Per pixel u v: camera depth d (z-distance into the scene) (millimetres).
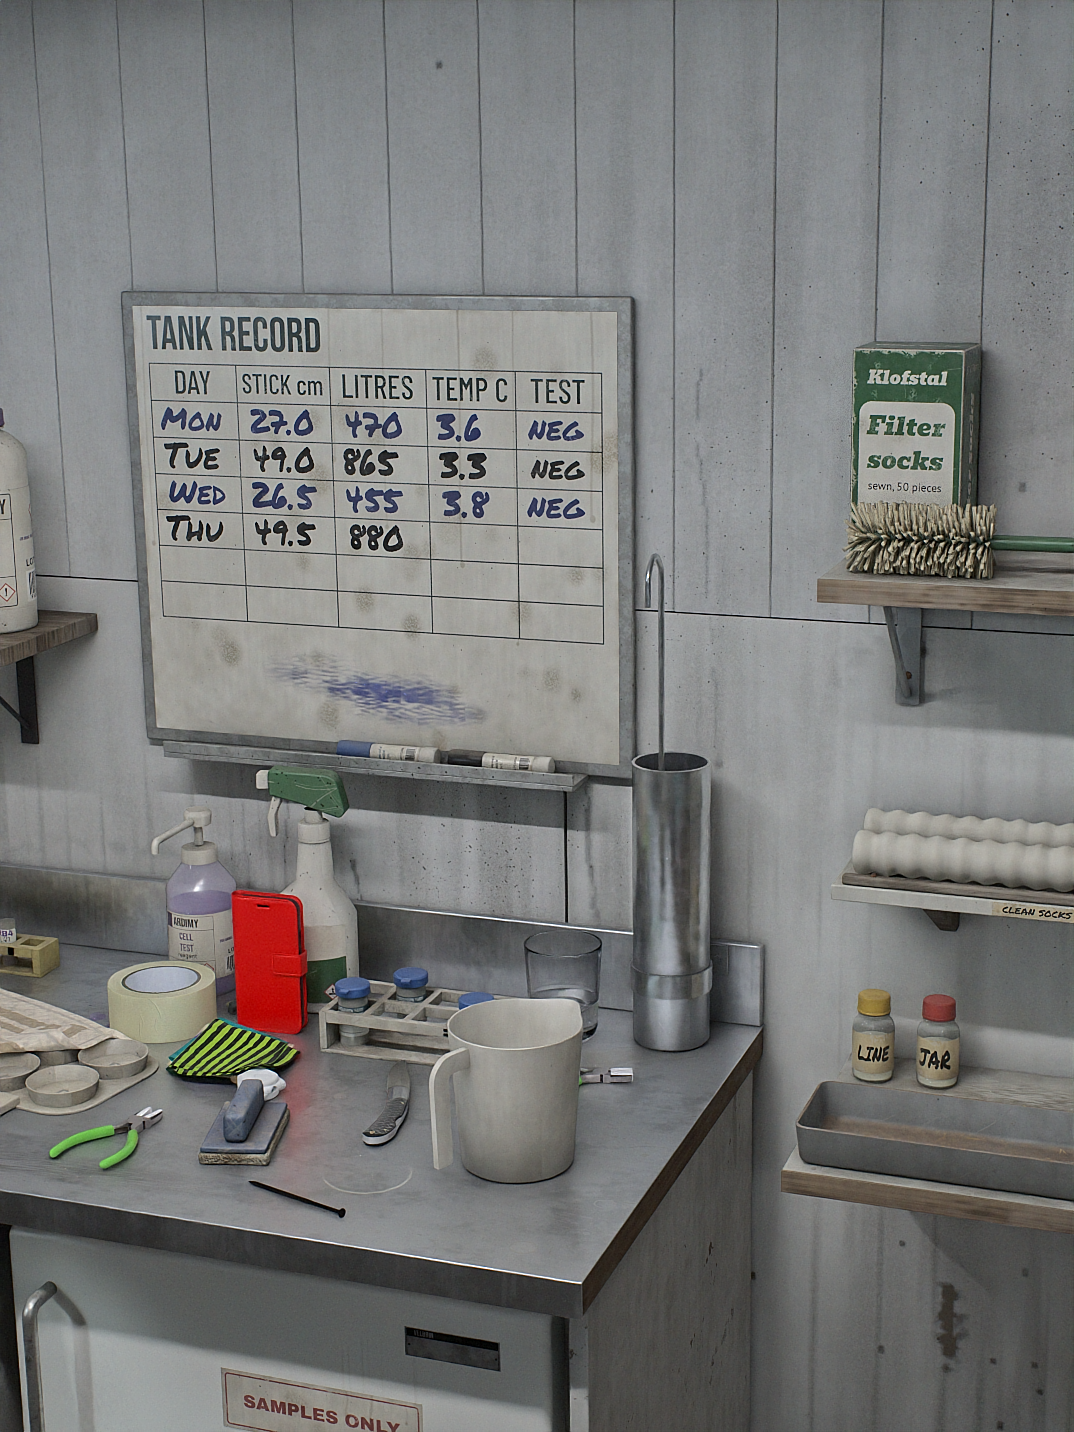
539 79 2290
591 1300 1937
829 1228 2483
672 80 2245
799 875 2398
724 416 2306
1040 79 2127
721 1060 2351
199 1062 2323
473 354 2367
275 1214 2030
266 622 2524
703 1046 2388
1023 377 2196
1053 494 2213
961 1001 2369
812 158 2216
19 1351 2189
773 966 2432
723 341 2289
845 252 2227
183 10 2402
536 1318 1983
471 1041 2143
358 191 2384
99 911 2692
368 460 2436
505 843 2504
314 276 2423
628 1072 2313
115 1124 2221
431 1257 1948
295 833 2592
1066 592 2039
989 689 2282
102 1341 2150
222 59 2401
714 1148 2306
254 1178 2101
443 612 2448
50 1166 2132
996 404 2211
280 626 2520
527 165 2315
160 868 2665
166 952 2674
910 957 2377
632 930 2470
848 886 2212
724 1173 2352
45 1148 2171
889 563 2112
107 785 2663
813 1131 2141
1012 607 2059
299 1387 2084
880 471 2175
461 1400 2027
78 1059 2369
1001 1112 2191
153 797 2646
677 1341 2225
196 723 2586
